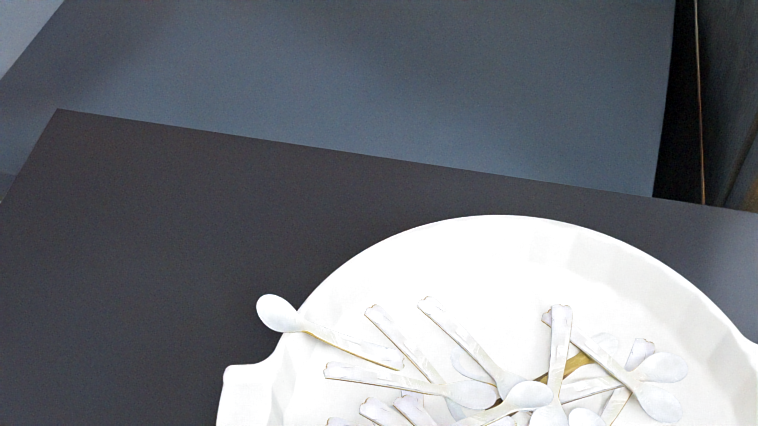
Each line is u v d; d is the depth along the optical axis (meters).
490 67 1.116
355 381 0.595
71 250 0.670
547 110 1.073
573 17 1.196
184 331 0.628
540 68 1.117
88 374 0.607
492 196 0.708
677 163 1.178
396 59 1.123
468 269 0.654
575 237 0.629
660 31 1.182
